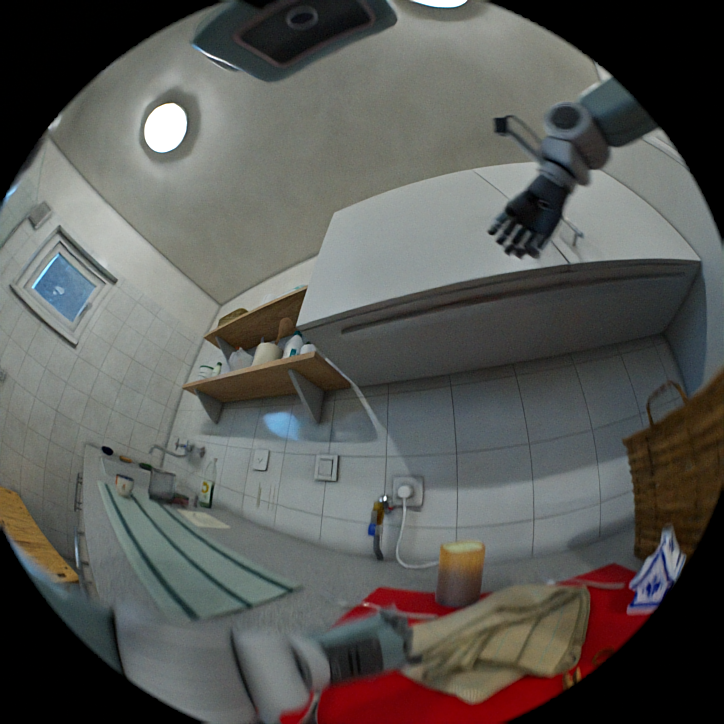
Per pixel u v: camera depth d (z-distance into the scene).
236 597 0.187
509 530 0.378
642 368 0.321
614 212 0.236
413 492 0.529
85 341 0.812
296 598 0.231
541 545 0.313
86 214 0.638
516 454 0.463
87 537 0.113
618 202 0.232
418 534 0.476
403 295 0.415
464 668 0.056
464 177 0.572
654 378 0.281
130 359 1.142
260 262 1.539
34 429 0.362
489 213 0.425
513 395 0.536
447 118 0.615
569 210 0.313
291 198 1.105
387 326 0.475
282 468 0.764
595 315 0.348
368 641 0.069
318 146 0.827
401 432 0.643
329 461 0.683
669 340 0.253
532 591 0.121
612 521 0.225
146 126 0.423
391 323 0.465
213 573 0.233
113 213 0.873
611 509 0.244
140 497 0.454
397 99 0.570
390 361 0.625
